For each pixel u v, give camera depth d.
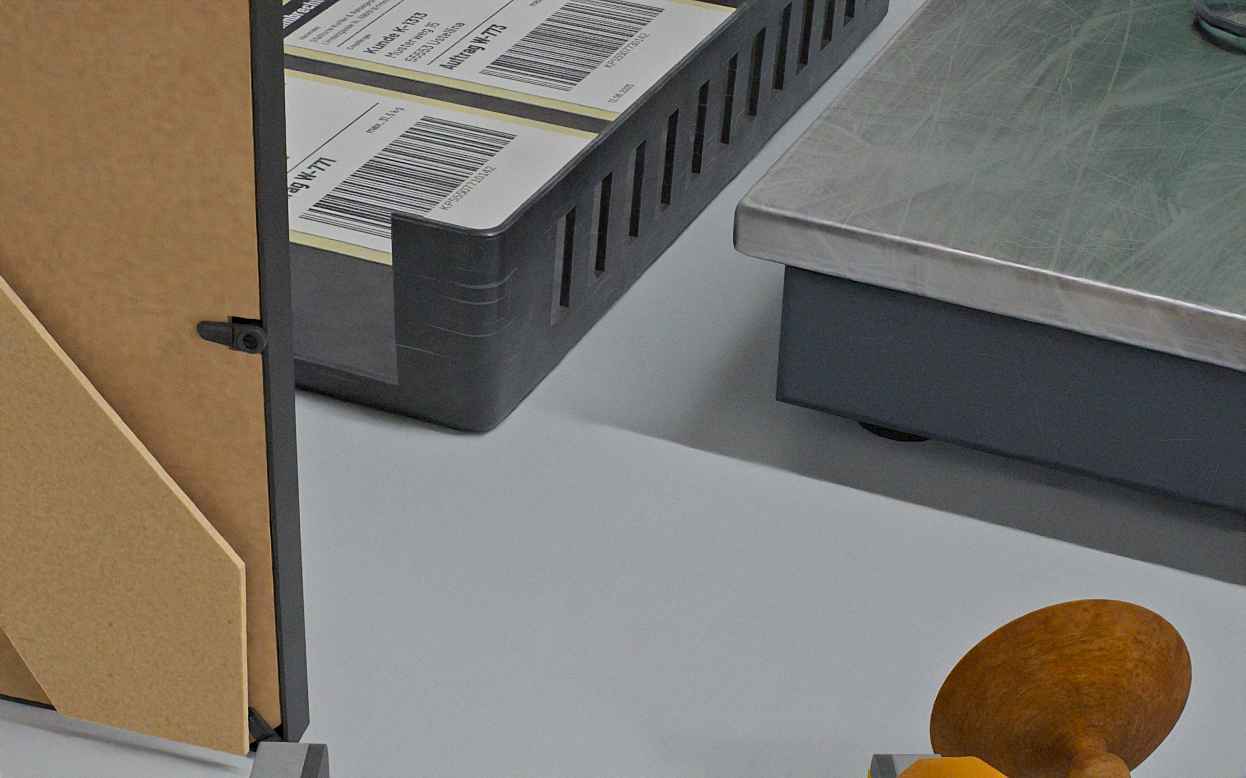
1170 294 0.626
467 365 0.686
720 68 0.794
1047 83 0.734
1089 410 0.660
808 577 0.648
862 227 0.652
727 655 0.618
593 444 0.699
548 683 0.607
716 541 0.661
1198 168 0.689
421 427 0.704
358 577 0.641
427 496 0.674
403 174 0.827
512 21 0.939
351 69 0.899
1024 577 0.650
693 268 0.788
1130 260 0.641
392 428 0.703
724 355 0.743
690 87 0.772
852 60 0.930
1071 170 0.684
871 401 0.686
